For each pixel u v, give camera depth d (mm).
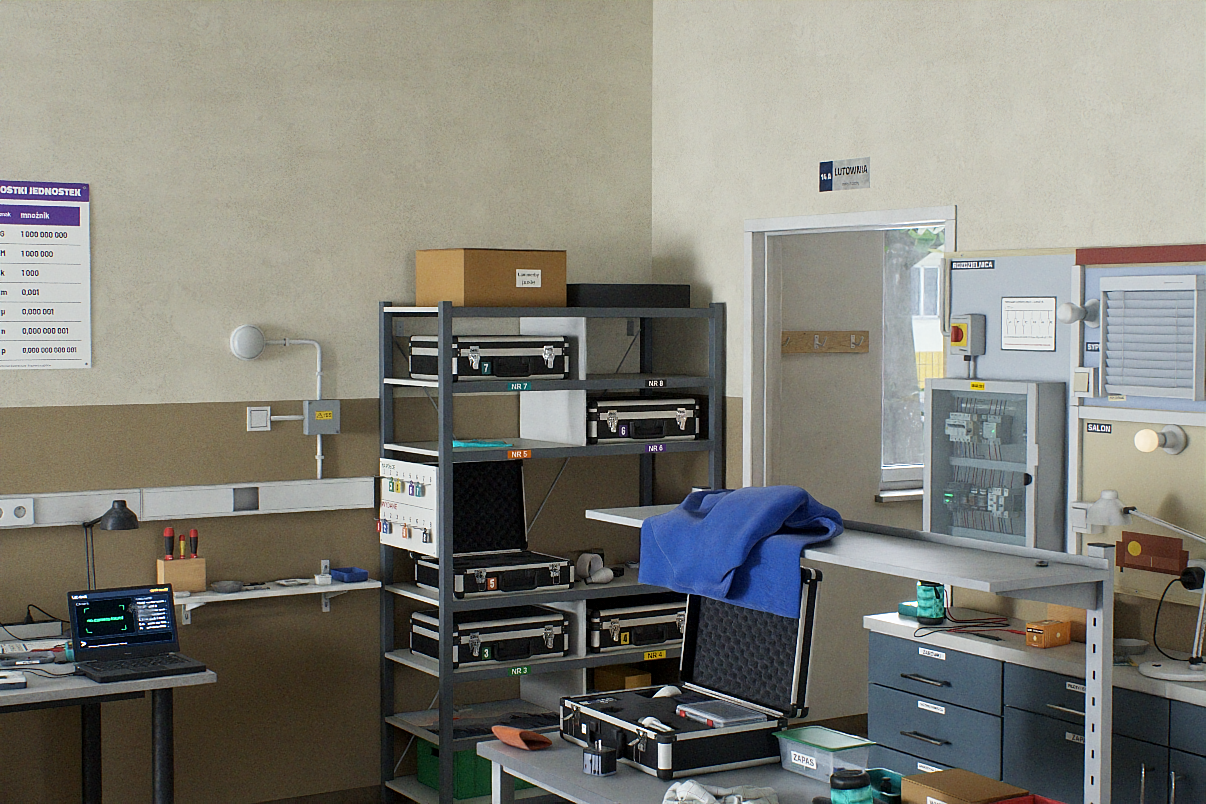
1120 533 5029
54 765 5942
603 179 6950
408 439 6563
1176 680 4524
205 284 6143
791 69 6314
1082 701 4769
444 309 6060
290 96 6274
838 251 7563
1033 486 5141
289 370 6313
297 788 6392
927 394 5504
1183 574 4738
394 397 6527
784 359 7439
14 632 5725
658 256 7041
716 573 3860
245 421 6237
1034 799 3561
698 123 6794
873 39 5945
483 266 6222
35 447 5868
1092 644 3451
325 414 6337
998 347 5412
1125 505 4784
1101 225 5138
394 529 6384
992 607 5541
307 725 6403
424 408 6592
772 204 6422
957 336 5450
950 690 5193
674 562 3998
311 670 6402
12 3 5773
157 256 6052
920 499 7789
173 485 6113
